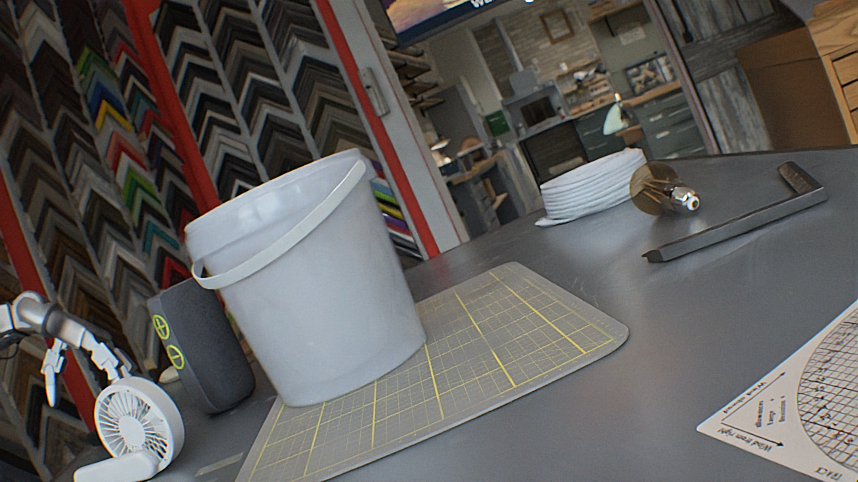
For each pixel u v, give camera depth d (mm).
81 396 1797
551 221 981
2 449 1395
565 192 932
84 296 1938
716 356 331
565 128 10135
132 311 2168
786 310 338
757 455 228
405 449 400
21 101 1895
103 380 1885
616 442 296
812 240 418
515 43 10022
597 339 435
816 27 1394
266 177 2806
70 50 2241
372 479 374
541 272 722
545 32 9896
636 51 5228
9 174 1788
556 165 10152
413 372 550
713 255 500
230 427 629
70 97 2167
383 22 7236
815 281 353
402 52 6872
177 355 690
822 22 1387
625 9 5173
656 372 350
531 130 10017
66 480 669
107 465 552
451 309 724
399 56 6321
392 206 2709
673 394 315
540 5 9823
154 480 541
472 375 478
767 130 2238
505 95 10217
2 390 1494
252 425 604
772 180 638
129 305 2165
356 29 2597
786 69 1725
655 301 463
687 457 254
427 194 2675
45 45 2092
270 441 519
